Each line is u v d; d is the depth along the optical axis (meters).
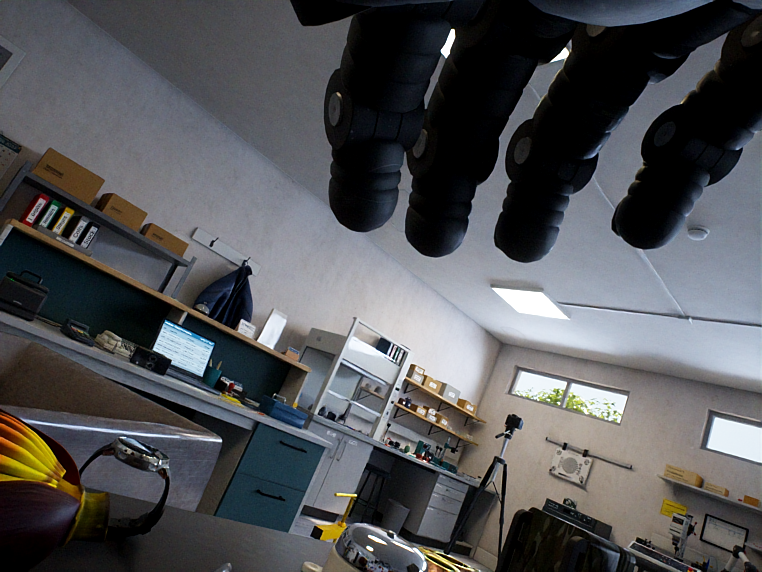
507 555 0.505
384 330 5.558
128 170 3.767
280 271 4.671
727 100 0.089
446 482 5.330
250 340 2.646
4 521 0.233
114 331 2.386
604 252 3.559
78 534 0.271
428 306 5.975
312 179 4.508
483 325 6.584
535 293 4.717
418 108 0.091
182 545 0.438
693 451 4.898
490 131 0.099
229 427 2.388
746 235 2.750
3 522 0.233
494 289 5.074
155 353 1.994
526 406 6.299
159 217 3.940
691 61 1.939
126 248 3.803
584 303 4.543
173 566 0.390
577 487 5.451
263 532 0.578
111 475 0.881
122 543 0.390
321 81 3.071
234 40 3.046
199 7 2.888
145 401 1.283
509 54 0.089
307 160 4.187
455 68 0.095
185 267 4.103
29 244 2.141
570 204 3.184
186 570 0.393
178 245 3.720
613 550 0.447
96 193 3.316
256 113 3.793
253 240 4.471
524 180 0.107
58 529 0.255
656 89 2.123
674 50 0.084
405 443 5.914
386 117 0.089
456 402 6.107
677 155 0.095
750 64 0.085
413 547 0.519
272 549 0.534
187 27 3.122
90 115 3.576
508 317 5.838
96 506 0.279
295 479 2.396
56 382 1.258
